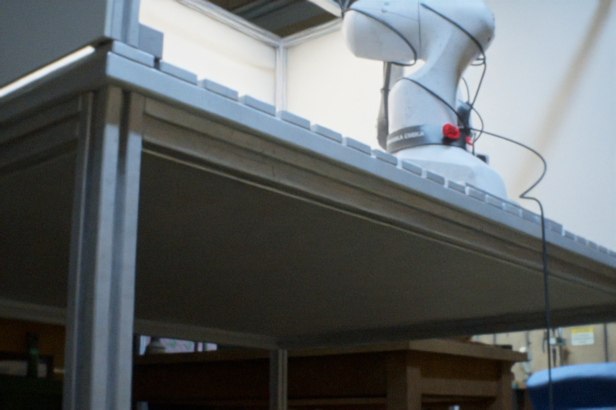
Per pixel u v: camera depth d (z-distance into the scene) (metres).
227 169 0.798
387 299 1.876
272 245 1.321
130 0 0.711
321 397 3.227
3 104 0.784
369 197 0.970
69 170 0.935
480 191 1.167
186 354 3.558
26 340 2.225
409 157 1.324
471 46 1.386
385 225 1.017
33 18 0.767
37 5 0.767
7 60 0.784
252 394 3.397
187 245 1.324
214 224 1.186
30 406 2.187
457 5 1.384
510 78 2.359
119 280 0.673
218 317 2.199
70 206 1.091
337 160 0.903
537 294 1.817
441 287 1.716
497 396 3.499
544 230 1.200
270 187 0.865
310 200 0.912
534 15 2.342
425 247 1.332
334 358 3.176
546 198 2.223
